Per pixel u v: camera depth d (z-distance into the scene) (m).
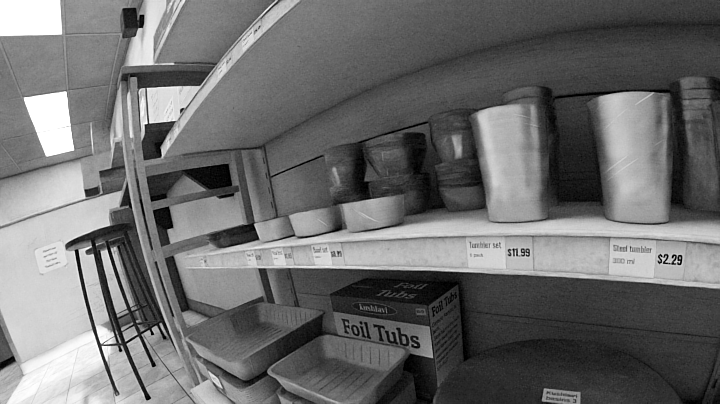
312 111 0.645
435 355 0.555
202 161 0.805
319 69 0.426
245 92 0.435
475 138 0.247
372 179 0.672
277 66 0.376
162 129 0.731
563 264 0.199
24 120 1.649
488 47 0.407
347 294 0.640
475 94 0.471
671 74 0.272
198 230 1.496
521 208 0.241
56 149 2.765
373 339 0.627
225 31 0.521
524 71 0.406
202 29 0.473
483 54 0.429
